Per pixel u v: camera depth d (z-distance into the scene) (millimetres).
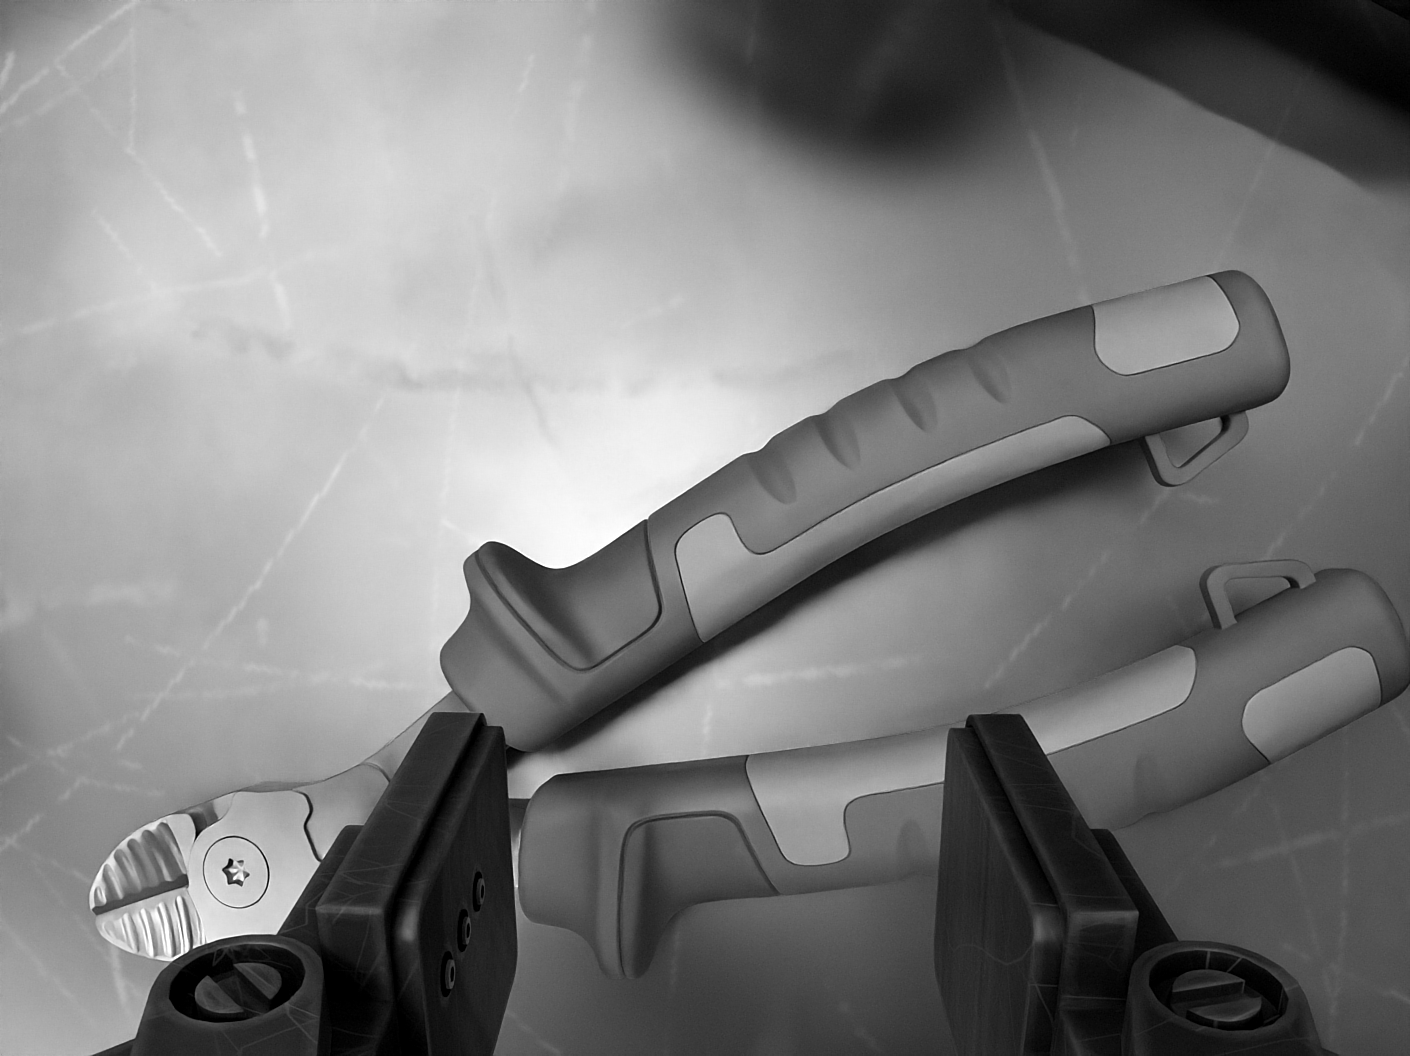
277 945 83
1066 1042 82
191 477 187
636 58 192
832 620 178
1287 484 177
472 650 161
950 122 187
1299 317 180
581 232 188
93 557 186
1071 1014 83
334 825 166
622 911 151
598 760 178
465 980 101
